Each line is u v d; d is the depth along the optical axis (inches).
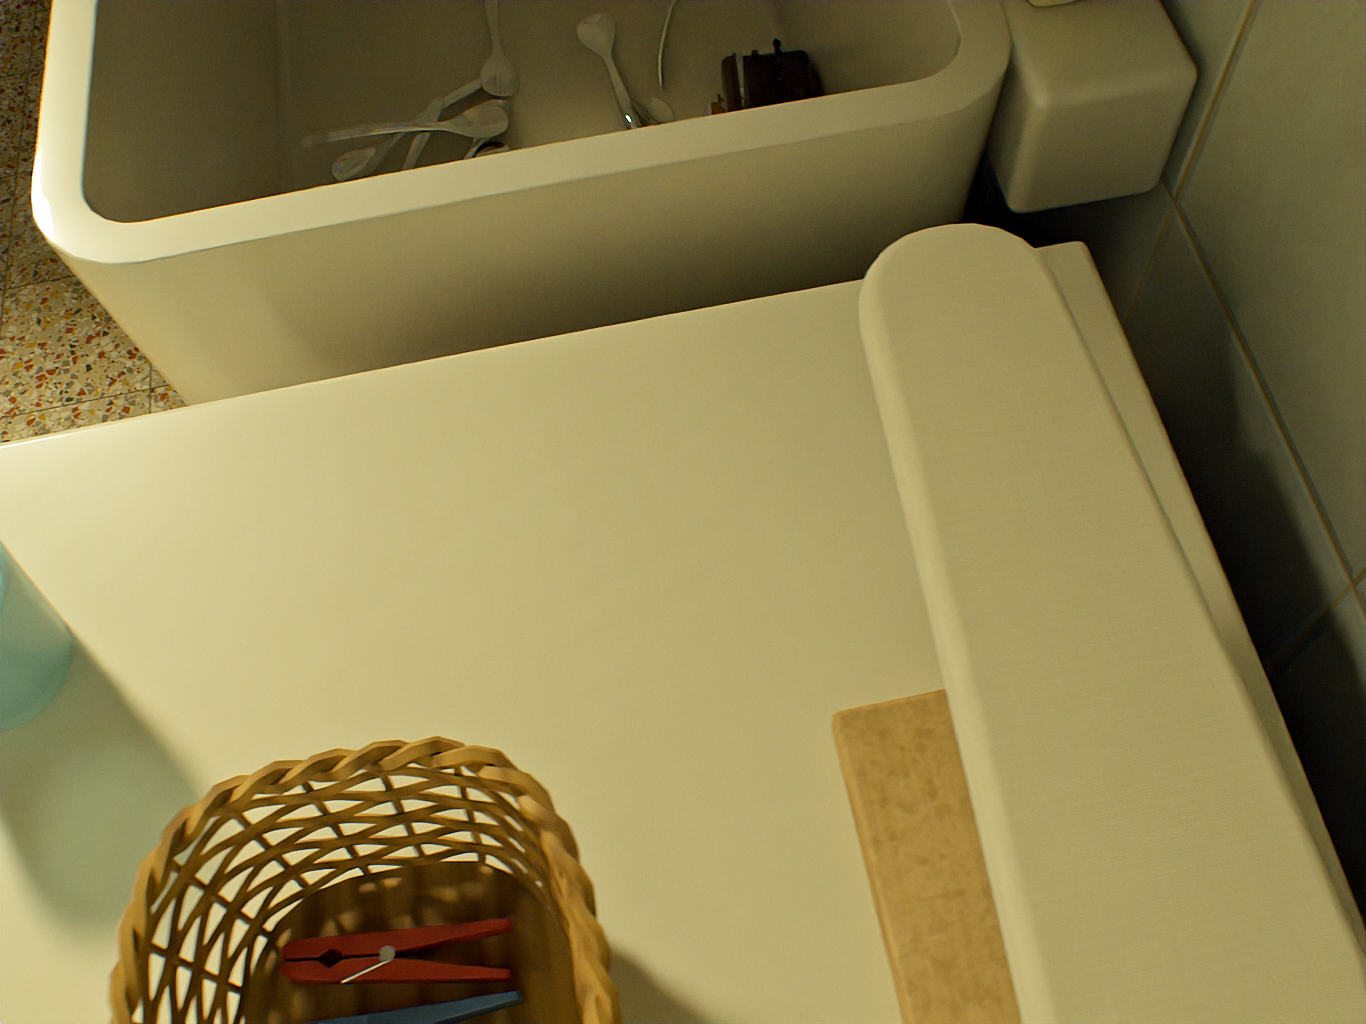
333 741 17.61
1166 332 25.30
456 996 15.73
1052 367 15.08
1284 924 12.00
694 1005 15.79
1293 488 21.43
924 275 15.79
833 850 16.62
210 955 16.30
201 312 21.71
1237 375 22.68
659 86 35.22
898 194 22.61
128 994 13.62
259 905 16.58
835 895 16.35
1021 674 13.32
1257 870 12.25
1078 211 28.65
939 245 15.99
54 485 19.75
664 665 17.93
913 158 21.80
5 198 67.45
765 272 23.94
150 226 20.61
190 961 14.78
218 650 18.32
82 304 63.74
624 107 34.66
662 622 18.24
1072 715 13.09
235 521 19.31
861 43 28.22
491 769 14.60
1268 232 20.66
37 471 19.89
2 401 61.17
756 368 20.18
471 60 36.34
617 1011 13.37
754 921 16.24
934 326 15.42
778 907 16.31
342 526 19.19
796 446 19.48
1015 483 14.38
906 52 25.13
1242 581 23.97
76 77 22.37
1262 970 11.81
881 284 15.75
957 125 21.39
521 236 21.65
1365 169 17.67
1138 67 21.29
